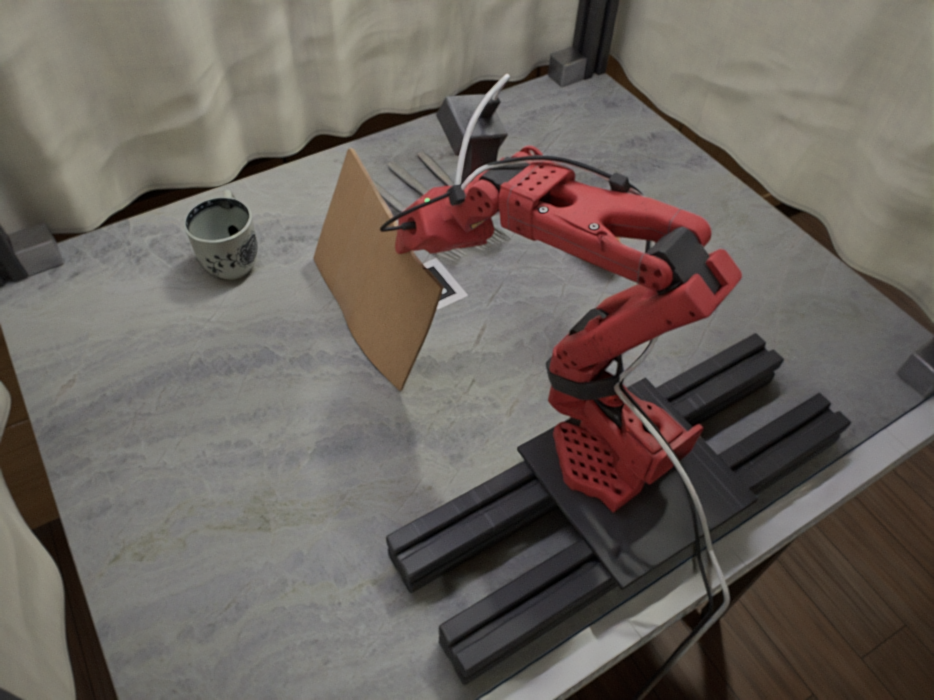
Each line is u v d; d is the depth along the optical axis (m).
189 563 0.623
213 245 0.757
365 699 0.562
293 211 0.888
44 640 0.540
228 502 0.657
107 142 0.825
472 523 0.608
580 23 1.025
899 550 1.531
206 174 0.896
